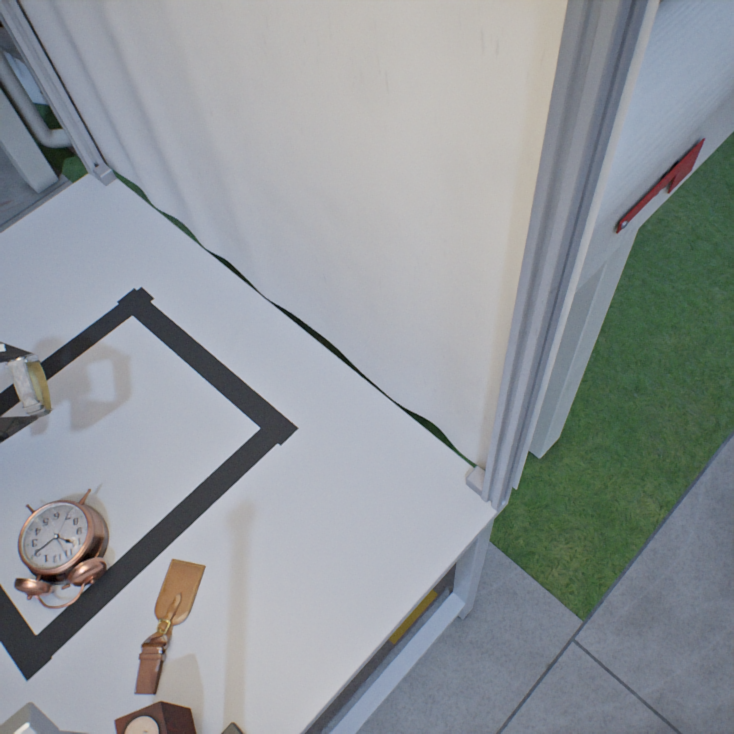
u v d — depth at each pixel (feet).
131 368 3.852
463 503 3.340
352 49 1.896
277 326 3.925
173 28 2.577
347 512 3.357
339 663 3.022
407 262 2.513
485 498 3.292
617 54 1.214
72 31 3.363
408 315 2.819
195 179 3.593
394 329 2.998
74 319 4.047
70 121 4.249
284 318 3.949
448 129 1.864
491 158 1.799
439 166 2.005
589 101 1.285
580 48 1.236
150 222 4.386
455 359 2.811
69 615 3.202
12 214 8.305
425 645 4.929
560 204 1.531
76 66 3.775
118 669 3.071
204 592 3.213
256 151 2.806
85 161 4.480
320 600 3.160
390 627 3.081
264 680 3.008
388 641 5.631
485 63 1.596
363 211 2.483
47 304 4.116
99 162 4.543
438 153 1.966
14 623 3.201
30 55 3.822
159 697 3.003
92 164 4.514
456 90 1.737
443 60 1.695
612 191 2.778
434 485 3.395
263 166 2.858
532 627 5.610
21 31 3.736
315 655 3.045
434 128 1.899
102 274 4.201
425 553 3.233
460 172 1.952
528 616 5.653
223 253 4.147
